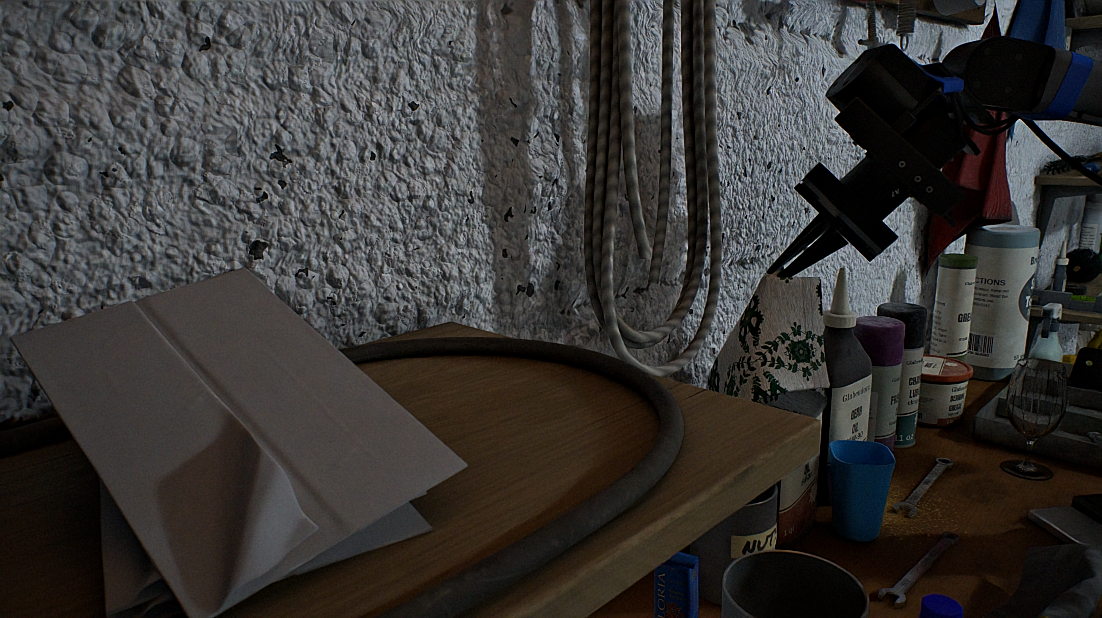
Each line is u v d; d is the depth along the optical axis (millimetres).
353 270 503
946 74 649
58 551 265
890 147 626
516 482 305
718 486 299
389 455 280
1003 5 1411
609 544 258
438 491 300
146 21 389
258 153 445
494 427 362
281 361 320
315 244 478
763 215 889
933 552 792
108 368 304
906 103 655
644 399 392
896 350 945
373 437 287
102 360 307
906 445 1053
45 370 299
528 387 416
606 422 364
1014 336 1275
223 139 427
